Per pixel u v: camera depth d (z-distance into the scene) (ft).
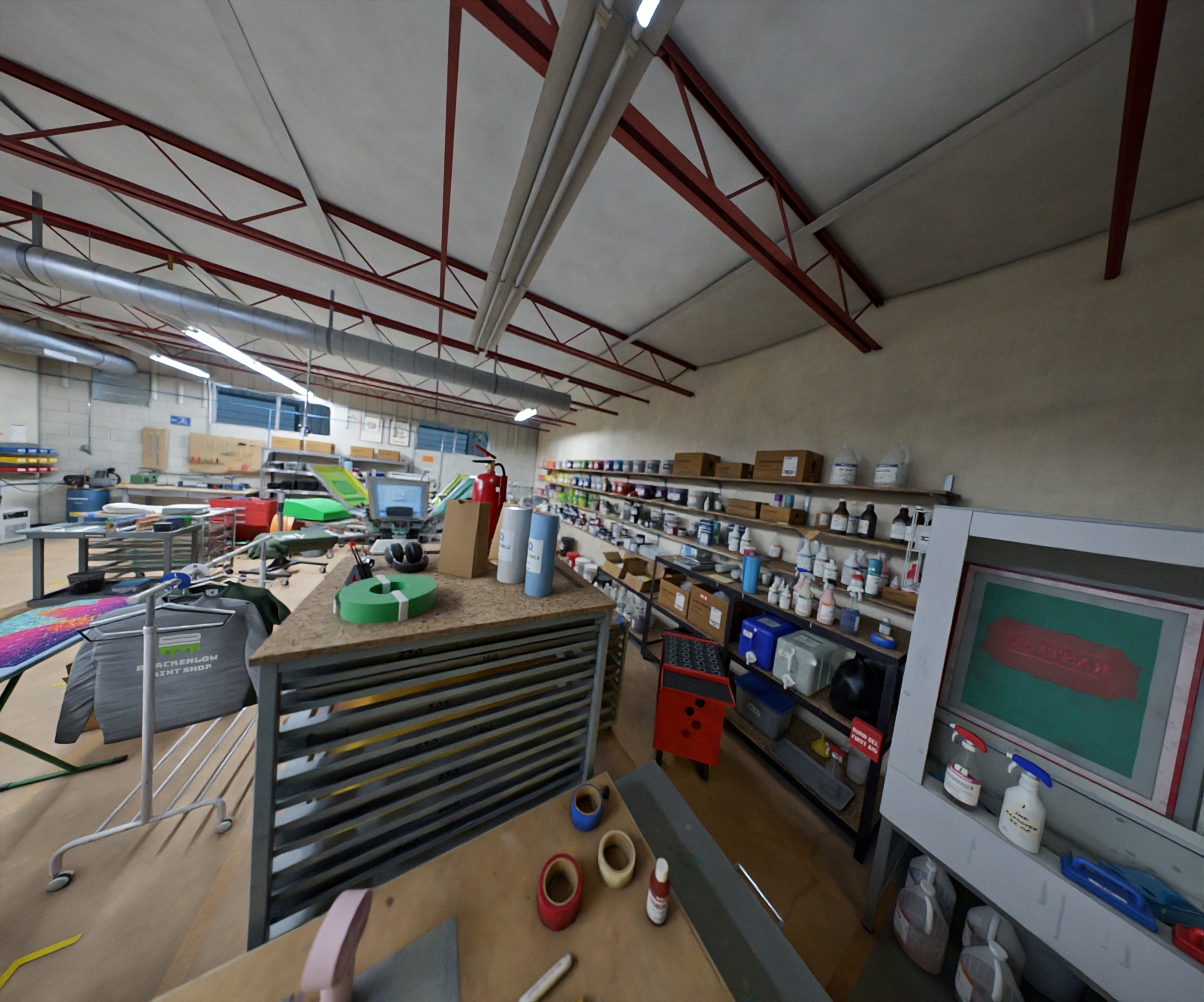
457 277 7.951
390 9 3.241
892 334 6.874
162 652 4.535
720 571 9.108
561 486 23.790
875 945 4.247
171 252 6.877
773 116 3.877
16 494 15.132
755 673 7.060
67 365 16.007
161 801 4.945
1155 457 4.278
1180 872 3.587
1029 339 5.263
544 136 3.261
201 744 5.926
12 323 11.716
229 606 4.844
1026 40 2.954
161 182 5.919
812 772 6.360
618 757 6.687
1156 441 4.279
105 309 12.800
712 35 3.260
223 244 7.551
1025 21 2.840
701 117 3.996
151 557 11.051
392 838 2.558
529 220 4.392
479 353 13.064
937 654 3.952
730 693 5.825
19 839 4.313
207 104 4.411
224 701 4.965
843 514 6.438
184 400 18.190
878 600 5.799
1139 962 2.754
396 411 23.689
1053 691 4.193
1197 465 4.039
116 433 17.053
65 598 9.064
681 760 6.793
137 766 5.413
